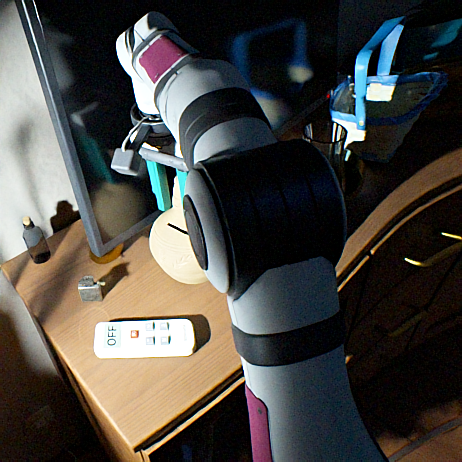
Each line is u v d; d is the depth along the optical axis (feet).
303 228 0.557
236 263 0.584
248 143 0.668
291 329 0.559
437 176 2.135
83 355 1.971
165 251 1.982
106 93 1.801
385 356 3.084
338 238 0.554
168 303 2.069
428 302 3.038
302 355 0.545
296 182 0.567
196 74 0.798
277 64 2.318
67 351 2.016
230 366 1.699
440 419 3.513
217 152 0.690
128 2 1.685
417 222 2.136
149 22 1.305
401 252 2.233
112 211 2.090
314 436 0.533
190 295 2.068
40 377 3.466
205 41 1.972
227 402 1.731
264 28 2.154
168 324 1.897
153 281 2.214
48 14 1.538
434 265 2.630
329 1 2.396
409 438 3.431
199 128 0.737
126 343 1.882
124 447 2.035
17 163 2.553
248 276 0.593
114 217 2.113
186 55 0.959
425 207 2.090
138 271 2.305
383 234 2.031
